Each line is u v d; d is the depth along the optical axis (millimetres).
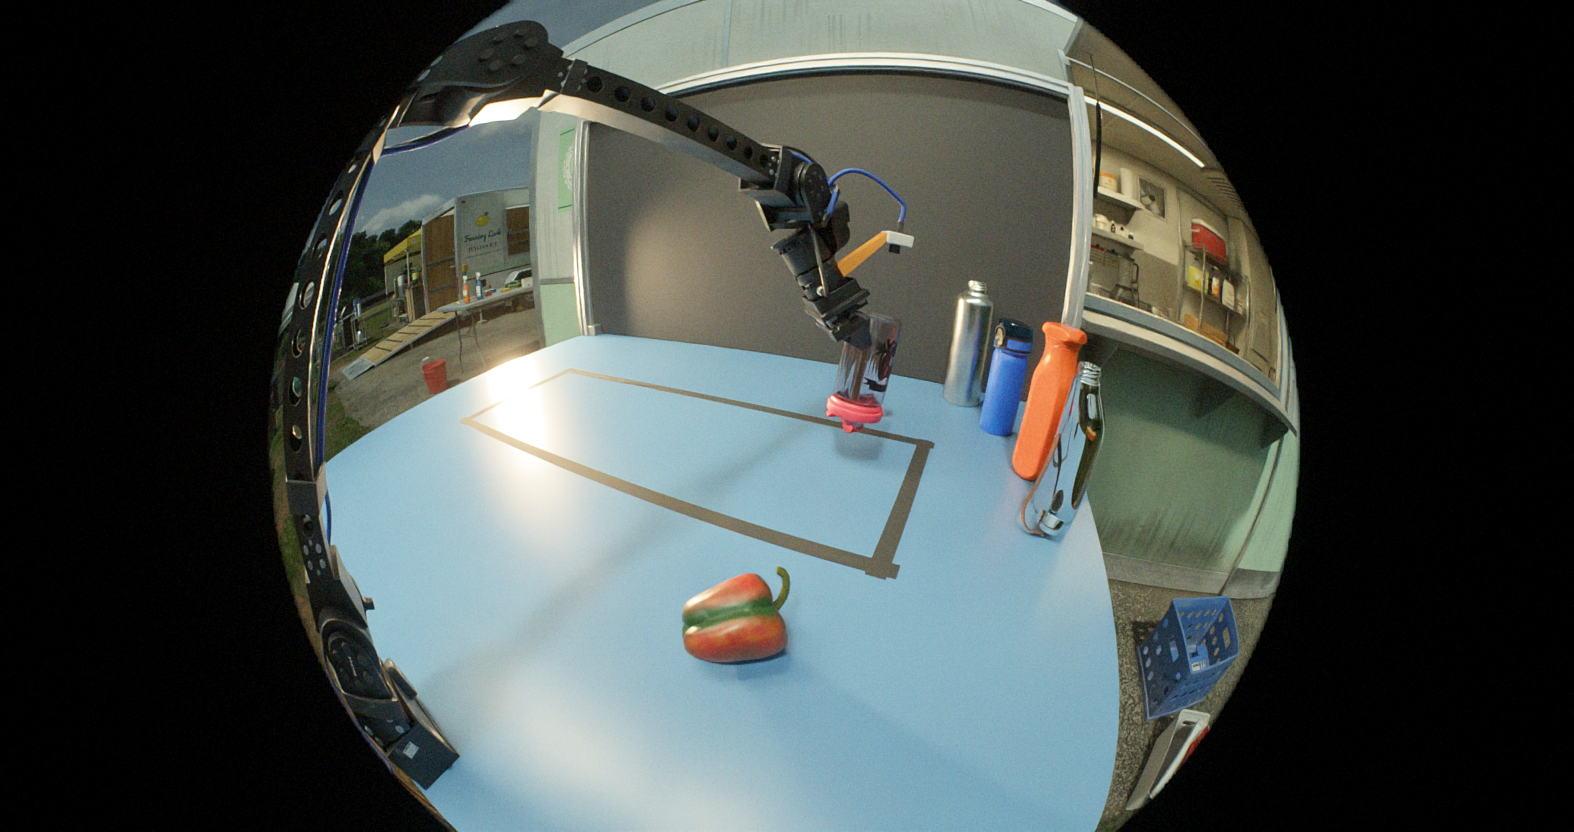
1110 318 984
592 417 794
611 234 1212
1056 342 518
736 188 995
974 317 789
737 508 558
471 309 2916
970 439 746
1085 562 446
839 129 826
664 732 280
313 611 96
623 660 341
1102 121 1527
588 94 203
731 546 492
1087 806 161
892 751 268
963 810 207
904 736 280
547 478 599
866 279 972
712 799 229
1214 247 1540
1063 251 741
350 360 4997
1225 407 875
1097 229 2150
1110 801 487
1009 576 440
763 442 719
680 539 499
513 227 7609
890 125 776
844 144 841
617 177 1112
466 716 241
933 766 250
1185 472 1052
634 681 322
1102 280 2490
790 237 485
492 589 390
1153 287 2271
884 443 725
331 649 95
